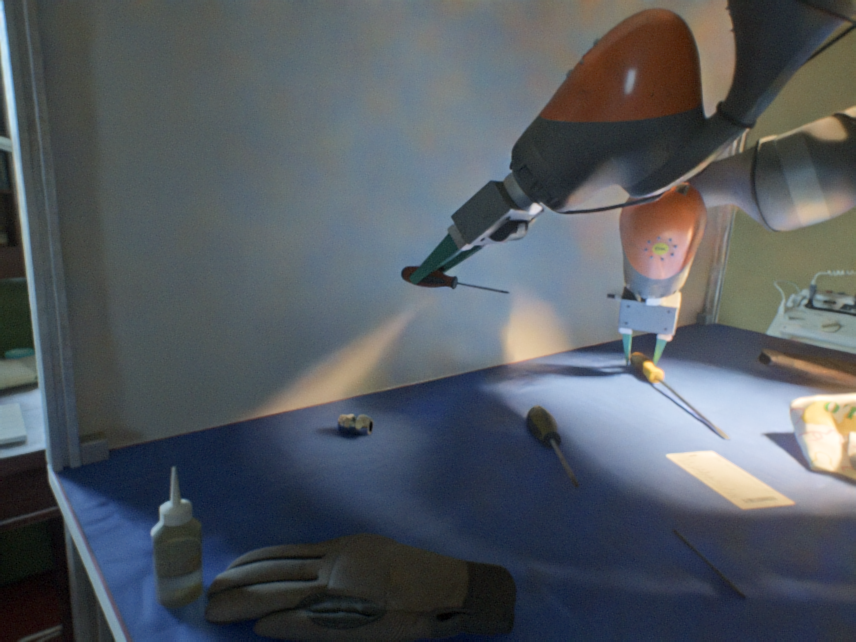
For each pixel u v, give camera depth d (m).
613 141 0.599
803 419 0.882
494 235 0.714
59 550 1.391
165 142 0.747
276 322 0.889
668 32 0.562
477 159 1.058
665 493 0.741
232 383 0.867
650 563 0.604
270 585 0.504
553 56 1.117
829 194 0.841
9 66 0.619
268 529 0.628
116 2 0.688
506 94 1.067
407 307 1.032
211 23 0.751
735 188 0.942
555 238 1.228
